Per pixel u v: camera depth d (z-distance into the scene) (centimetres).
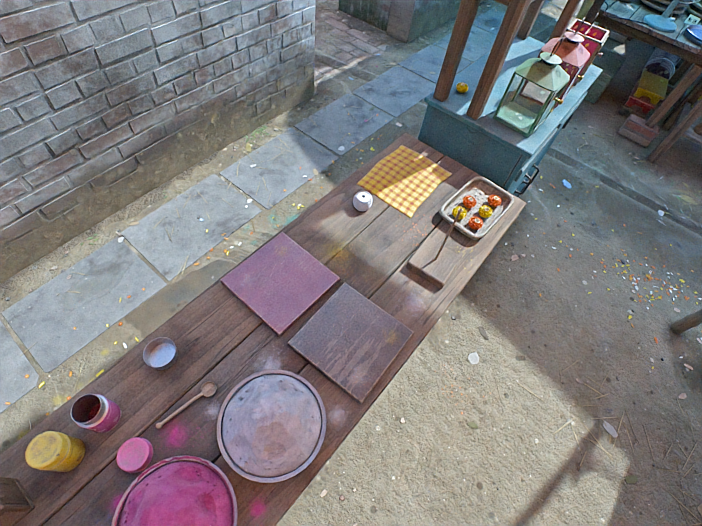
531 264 200.0
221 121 215.4
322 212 108.0
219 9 173.1
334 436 75.4
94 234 186.3
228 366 81.3
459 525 131.2
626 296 193.8
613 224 222.8
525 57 147.7
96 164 171.2
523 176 152.0
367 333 86.8
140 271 176.9
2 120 132.1
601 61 291.4
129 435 71.9
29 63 128.8
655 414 159.5
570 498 138.7
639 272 203.7
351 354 83.7
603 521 135.0
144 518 52.7
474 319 178.6
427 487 137.3
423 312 92.9
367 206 107.2
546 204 226.9
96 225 189.1
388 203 112.0
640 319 186.5
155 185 205.1
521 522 133.1
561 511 136.0
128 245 184.7
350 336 86.1
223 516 60.8
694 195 245.7
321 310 89.1
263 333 86.3
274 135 240.0
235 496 63.7
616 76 329.6
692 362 175.2
